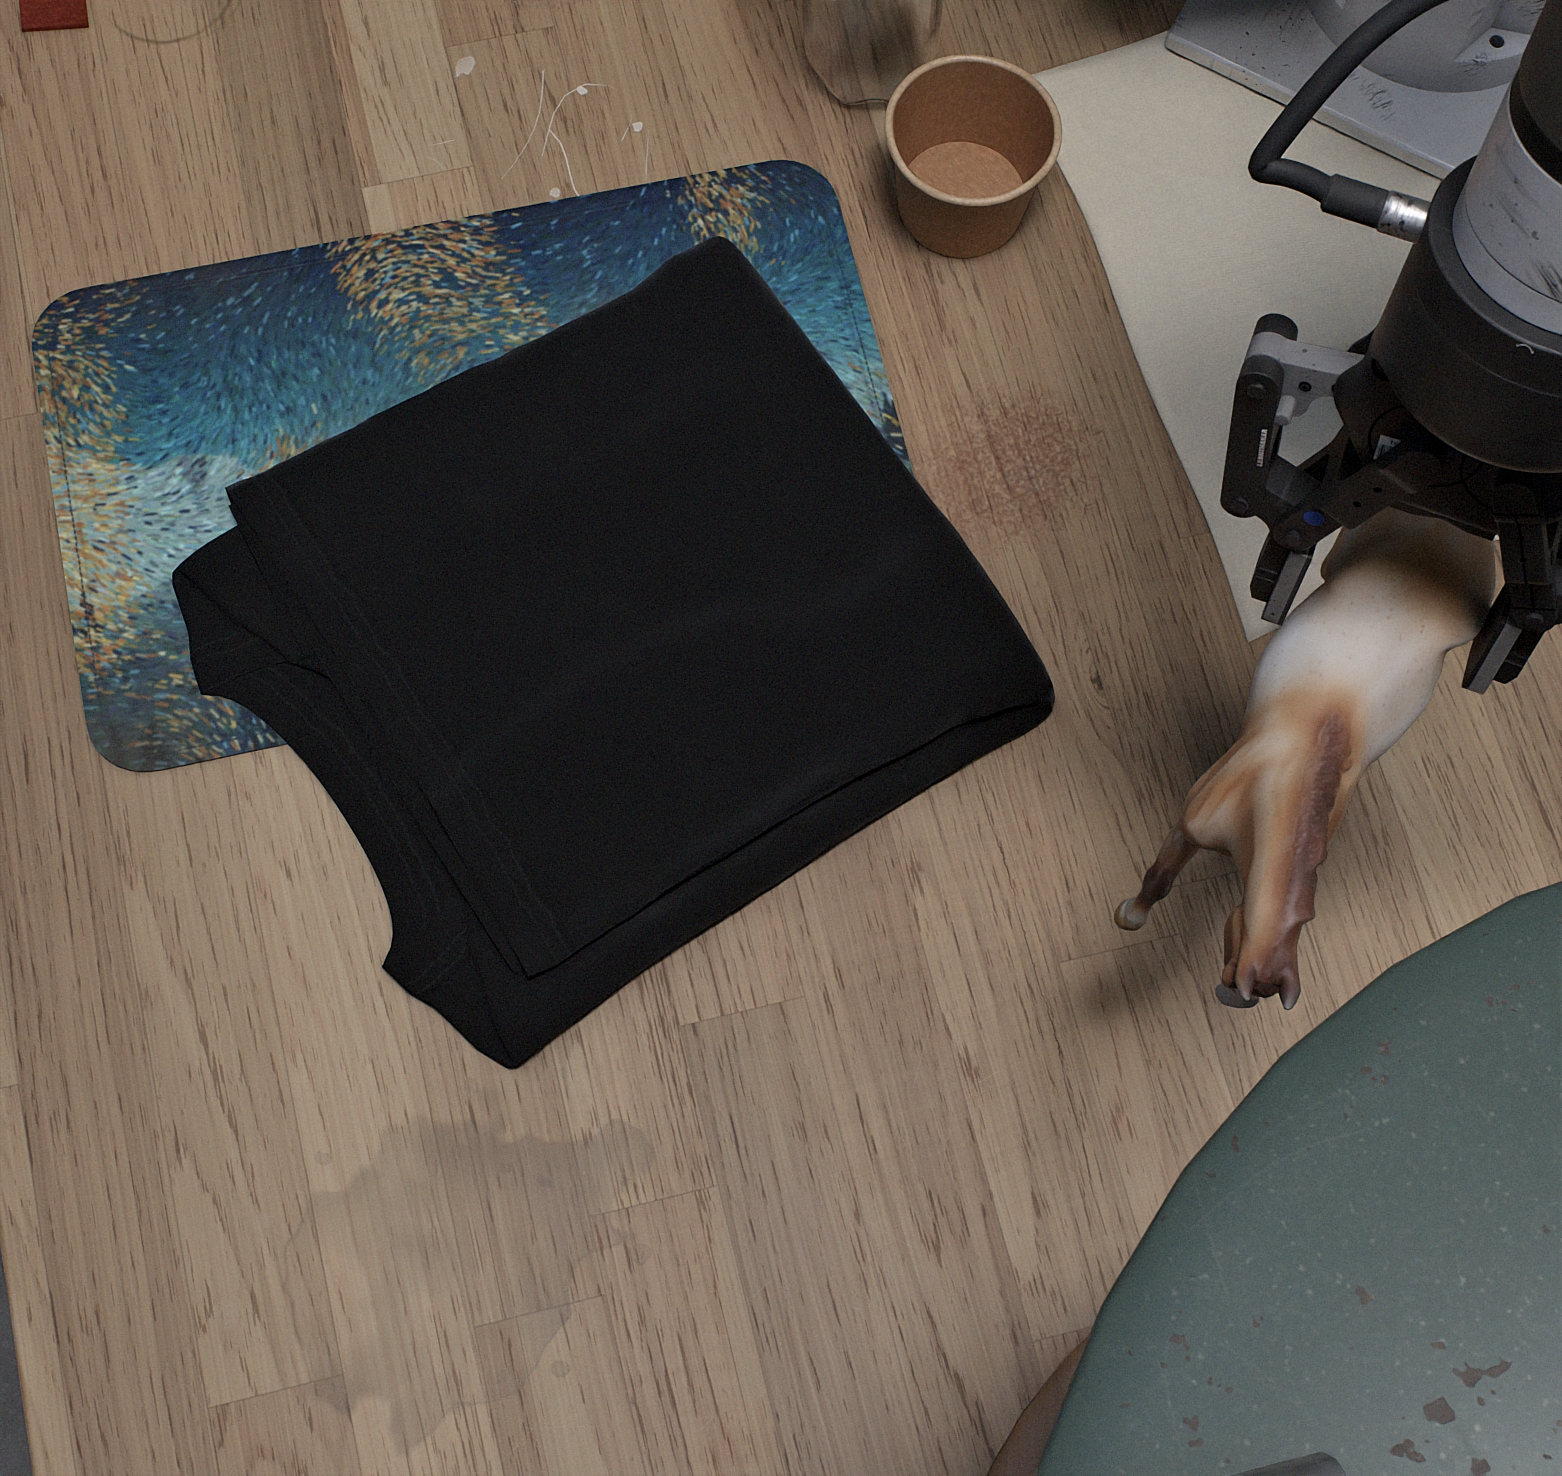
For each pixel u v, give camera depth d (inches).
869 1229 36.64
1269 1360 19.80
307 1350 35.84
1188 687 39.73
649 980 37.86
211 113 42.97
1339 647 29.24
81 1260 36.20
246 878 38.25
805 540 40.17
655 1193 36.74
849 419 40.65
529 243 42.16
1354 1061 20.90
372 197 42.47
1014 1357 36.05
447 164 42.74
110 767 38.82
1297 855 27.57
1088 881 38.57
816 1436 35.60
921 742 38.62
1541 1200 20.16
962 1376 35.94
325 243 42.06
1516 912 21.57
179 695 39.19
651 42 43.70
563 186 42.64
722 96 43.35
